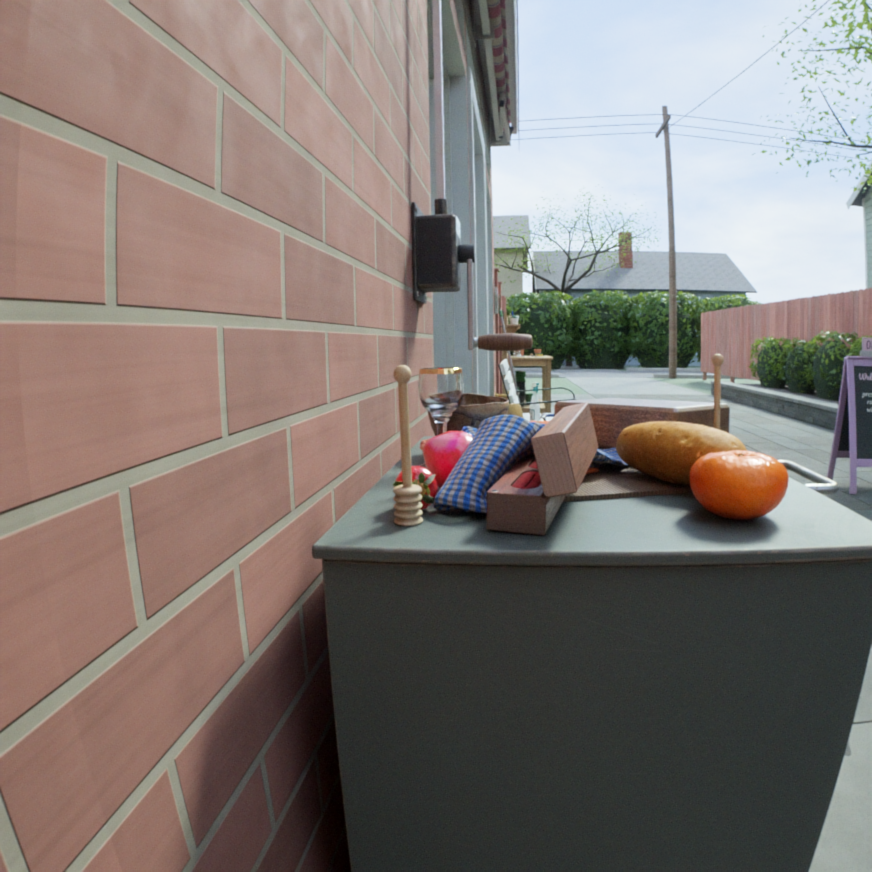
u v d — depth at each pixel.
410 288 1.019
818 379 8.038
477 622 0.387
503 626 0.385
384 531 0.414
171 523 0.304
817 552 0.342
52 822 0.192
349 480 0.650
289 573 0.472
